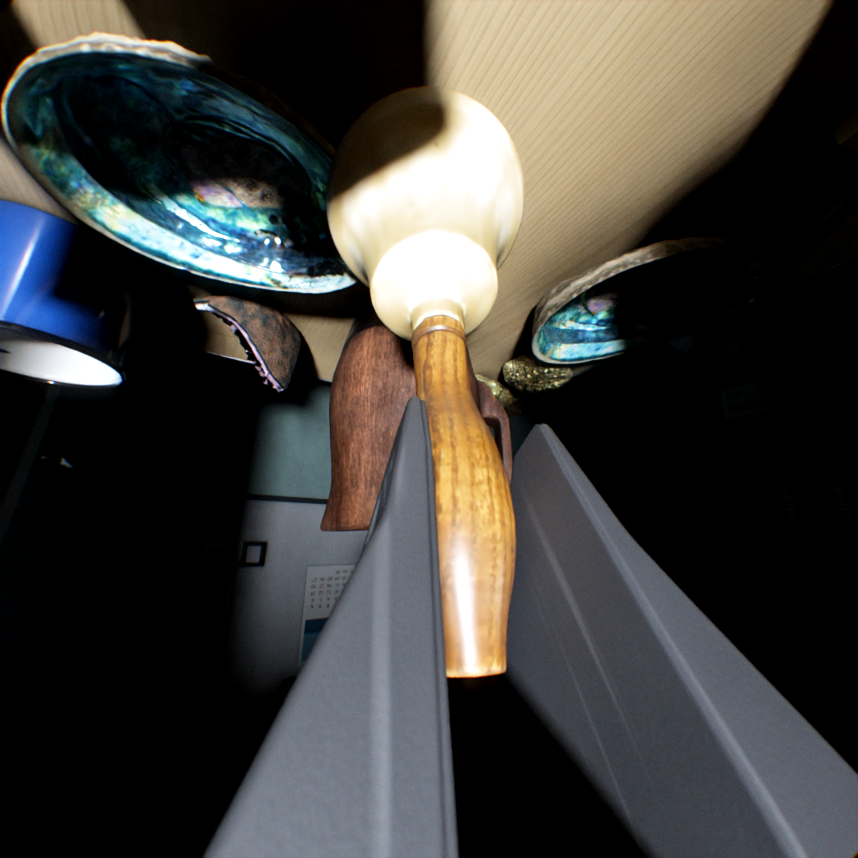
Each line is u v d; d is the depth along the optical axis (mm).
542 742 60
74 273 204
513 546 68
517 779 64
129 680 1000
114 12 127
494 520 66
